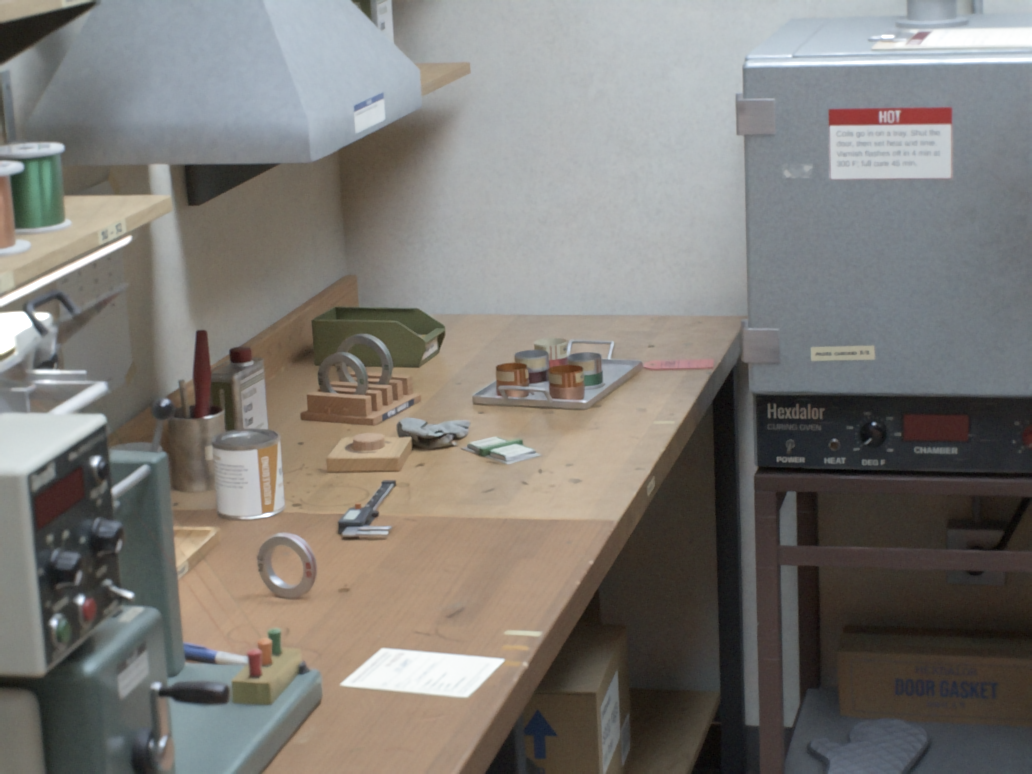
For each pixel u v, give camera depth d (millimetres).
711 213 4026
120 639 1959
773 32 3926
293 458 3275
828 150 3317
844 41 3487
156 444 2355
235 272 3660
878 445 3458
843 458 3479
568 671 3624
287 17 2875
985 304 3319
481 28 4039
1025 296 3304
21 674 1828
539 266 4120
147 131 2797
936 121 3272
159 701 1963
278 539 2685
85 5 2649
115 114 2809
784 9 3913
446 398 3562
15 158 2535
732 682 4132
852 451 3473
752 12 3926
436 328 3841
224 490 3002
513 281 4138
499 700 2365
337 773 2205
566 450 3250
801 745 3867
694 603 4208
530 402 3483
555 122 4050
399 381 3513
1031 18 3688
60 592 1851
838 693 4079
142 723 1991
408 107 3148
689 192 4026
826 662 4178
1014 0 3823
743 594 4182
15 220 2552
